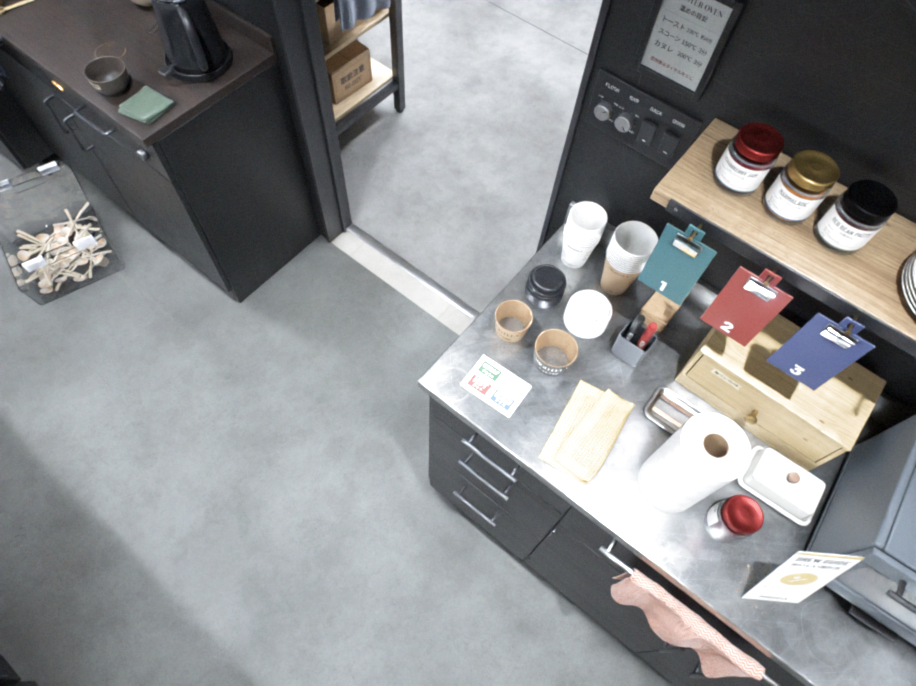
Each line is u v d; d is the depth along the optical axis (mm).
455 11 3260
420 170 2717
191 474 2035
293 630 1831
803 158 879
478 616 1873
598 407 1235
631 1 995
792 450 1182
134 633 1807
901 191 930
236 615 1842
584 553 1403
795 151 992
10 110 2329
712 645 1125
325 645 1816
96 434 2084
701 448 973
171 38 1607
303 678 1773
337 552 1941
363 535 1969
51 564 1885
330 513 1997
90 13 1818
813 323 905
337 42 2357
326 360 2256
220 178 1890
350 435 2125
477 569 1937
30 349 2221
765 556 1119
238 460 2065
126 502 1983
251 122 1858
